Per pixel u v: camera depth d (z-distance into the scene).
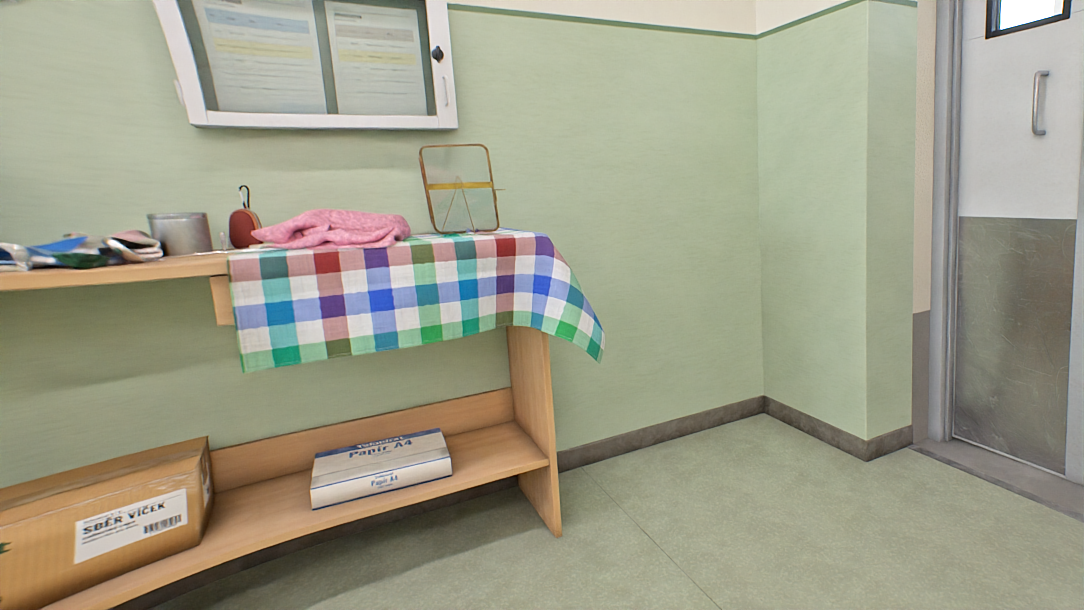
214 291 1.150
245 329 1.160
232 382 1.473
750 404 2.301
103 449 1.391
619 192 1.941
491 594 1.367
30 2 1.300
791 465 1.911
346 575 1.464
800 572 1.397
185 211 1.399
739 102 2.144
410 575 1.449
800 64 1.979
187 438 1.446
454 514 1.713
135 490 1.207
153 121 1.364
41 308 1.330
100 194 1.341
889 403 1.950
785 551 1.477
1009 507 1.626
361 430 1.607
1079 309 1.653
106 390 1.379
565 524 1.637
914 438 2.032
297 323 1.201
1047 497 1.670
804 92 1.976
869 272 1.841
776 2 2.045
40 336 1.334
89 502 1.186
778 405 2.258
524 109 1.762
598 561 1.470
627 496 1.766
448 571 1.457
